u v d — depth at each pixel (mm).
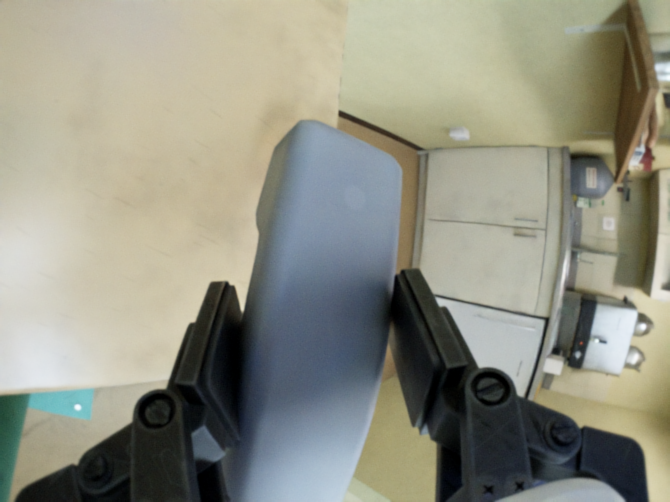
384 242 100
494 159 1364
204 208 209
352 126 1337
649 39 244
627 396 1115
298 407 77
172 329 199
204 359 62
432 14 498
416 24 548
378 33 610
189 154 195
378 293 95
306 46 247
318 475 80
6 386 106
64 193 136
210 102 198
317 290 85
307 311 83
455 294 1535
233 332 82
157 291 190
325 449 81
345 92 1007
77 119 133
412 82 862
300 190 89
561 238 1125
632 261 1184
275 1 214
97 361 158
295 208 87
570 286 1473
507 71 658
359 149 103
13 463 201
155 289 189
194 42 177
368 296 93
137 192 173
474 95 865
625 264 1218
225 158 215
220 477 57
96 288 158
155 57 160
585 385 1340
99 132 146
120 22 134
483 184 1416
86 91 133
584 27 366
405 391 83
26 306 121
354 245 94
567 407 1274
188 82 182
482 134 1235
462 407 54
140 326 182
